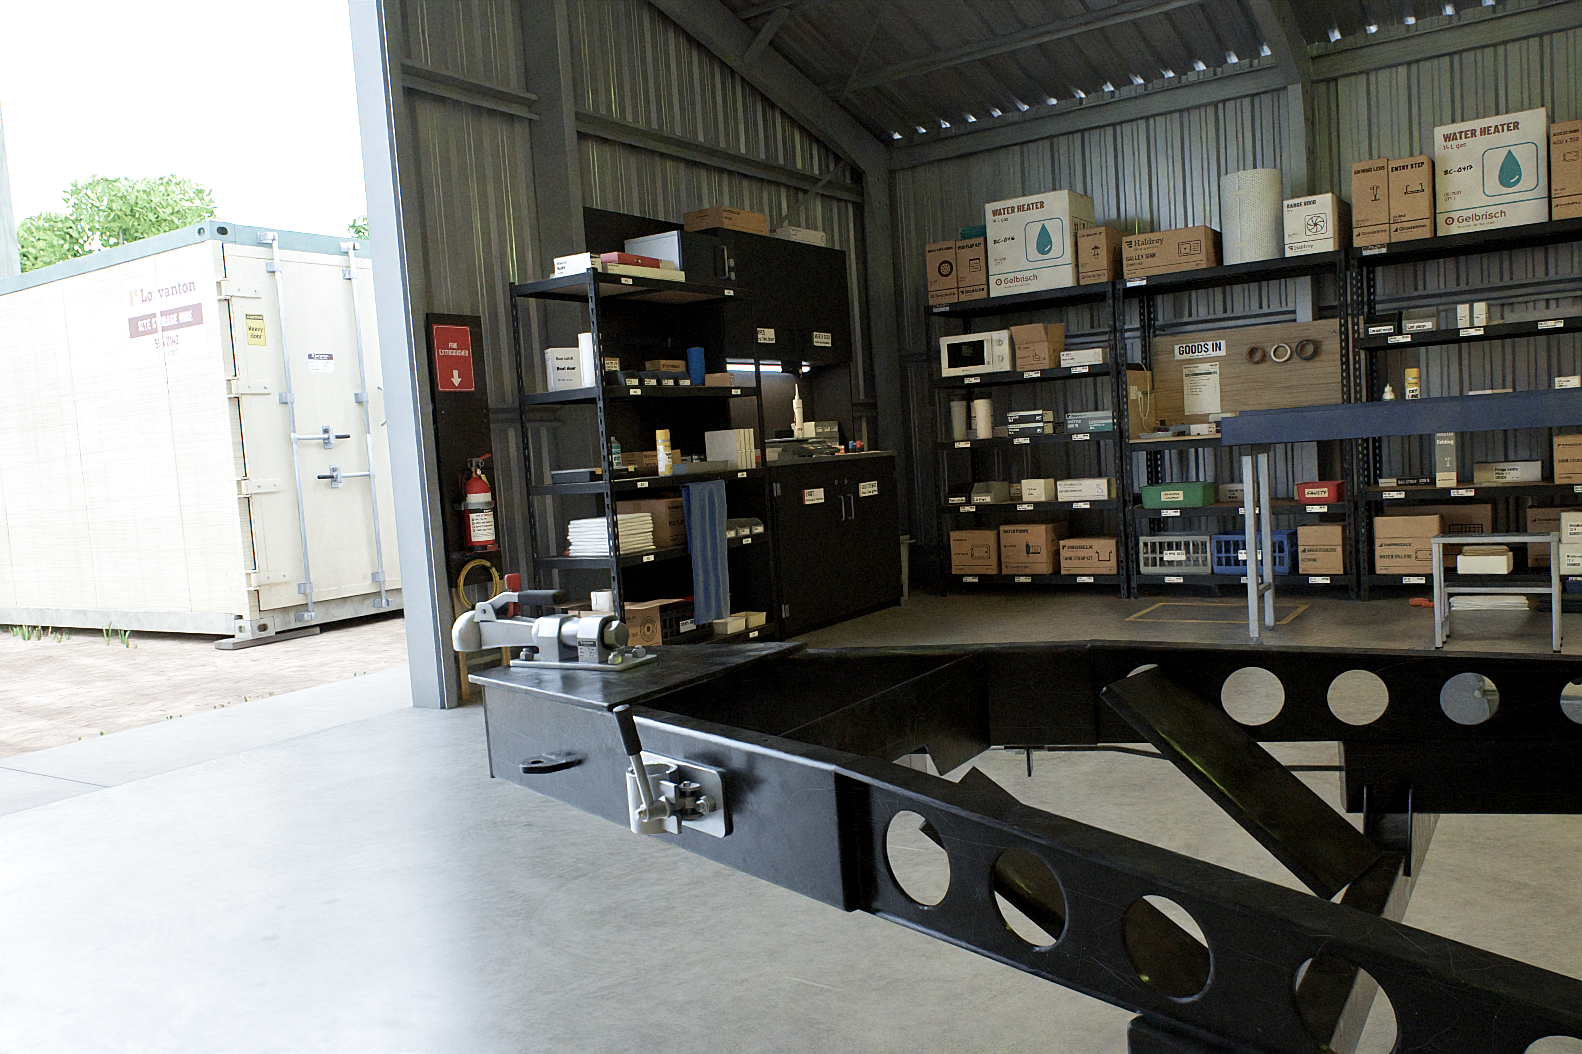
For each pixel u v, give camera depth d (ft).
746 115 24.316
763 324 21.793
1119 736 5.852
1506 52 21.446
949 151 27.371
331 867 10.450
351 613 26.957
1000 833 3.473
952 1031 6.814
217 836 11.614
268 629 25.267
